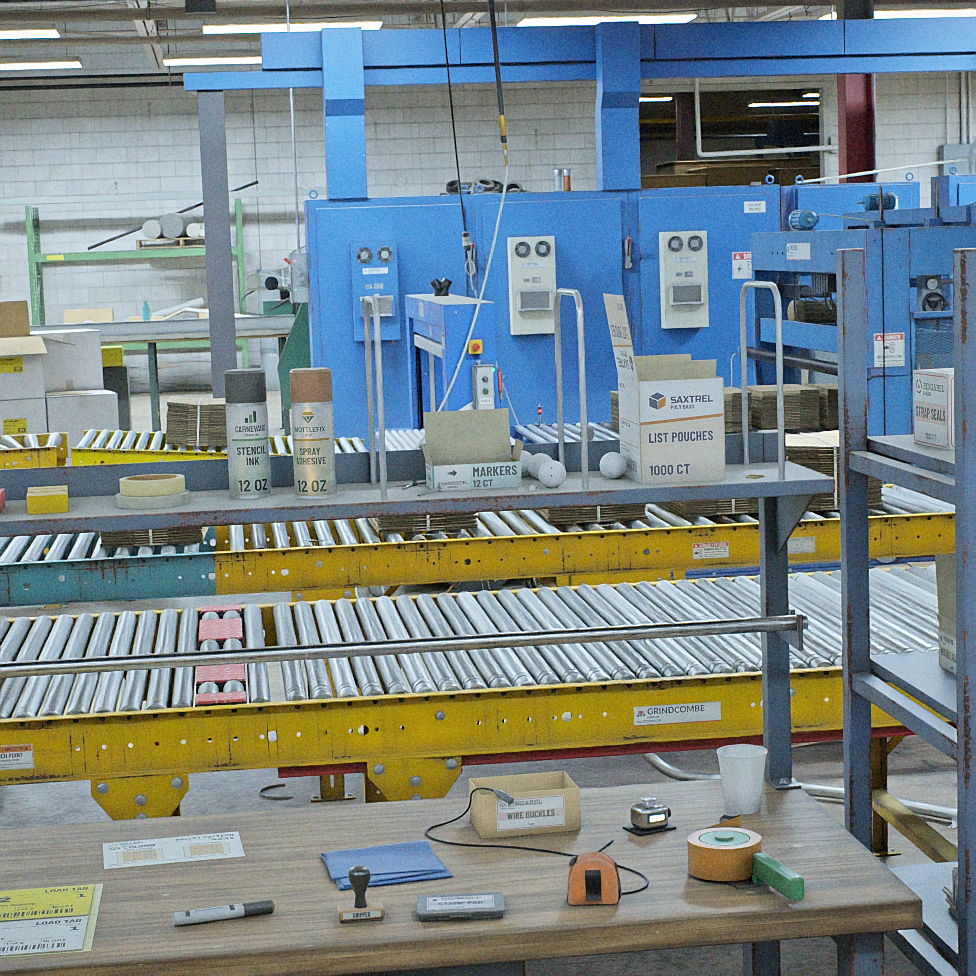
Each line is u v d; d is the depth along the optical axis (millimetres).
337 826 3317
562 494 3119
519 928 2793
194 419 11069
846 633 3495
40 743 4428
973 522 2904
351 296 15642
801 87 27894
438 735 4540
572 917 2830
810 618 5162
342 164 15523
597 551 6887
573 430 12274
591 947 2799
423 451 3238
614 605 5529
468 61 15695
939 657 3426
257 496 3178
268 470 3192
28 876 3106
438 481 3182
